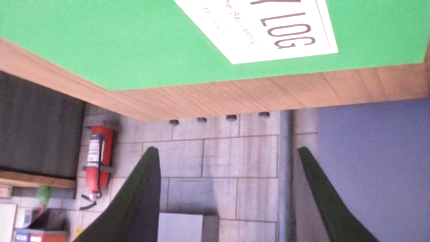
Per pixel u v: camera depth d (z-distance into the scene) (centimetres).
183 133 213.8
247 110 46.4
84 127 253.5
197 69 29.0
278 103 42.9
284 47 24.4
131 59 27.9
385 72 32.5
